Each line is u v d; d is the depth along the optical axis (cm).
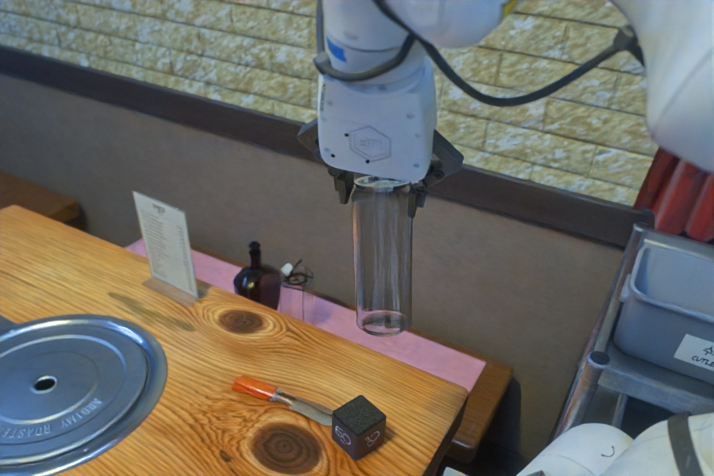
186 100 151.8
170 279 112.1
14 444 80.7
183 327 103.8
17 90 189.1
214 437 84.2
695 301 81.5
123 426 84.0
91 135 182.6
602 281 123.2
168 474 78.6
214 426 85.8
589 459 50.7
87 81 167.0
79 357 95.3
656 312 70.8
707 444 41.1
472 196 125.4
